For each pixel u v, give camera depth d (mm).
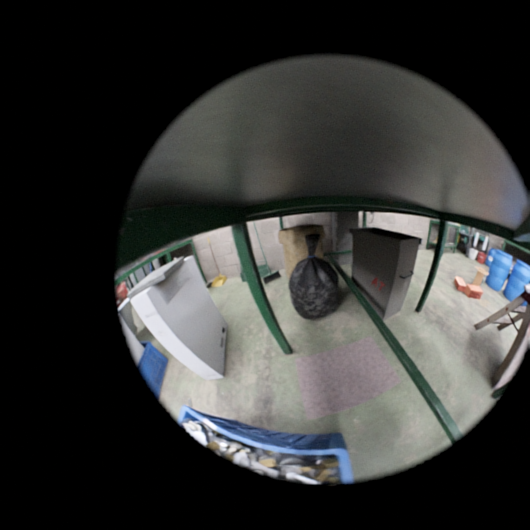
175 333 230
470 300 825
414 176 135
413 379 308
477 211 191
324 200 426
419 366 489
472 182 66
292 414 329
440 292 1086
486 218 215
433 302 974
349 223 1683
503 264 595
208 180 79
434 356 507
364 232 863
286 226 1684
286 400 400
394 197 397
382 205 484
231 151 52
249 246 386
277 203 389
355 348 708
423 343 627
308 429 259
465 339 495
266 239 1682
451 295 995
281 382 498
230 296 1260
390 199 472
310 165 128
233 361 556
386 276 785
